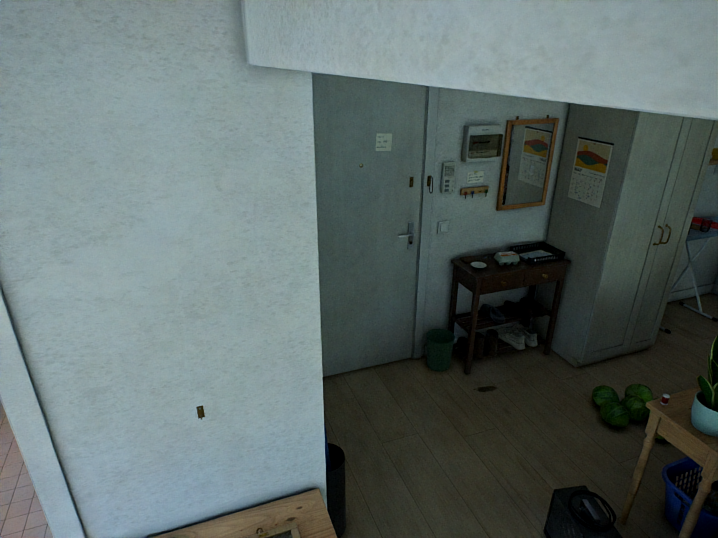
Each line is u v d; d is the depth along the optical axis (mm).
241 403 1441
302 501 1622
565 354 3741
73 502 1362
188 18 1015
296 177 1231
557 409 3224
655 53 191
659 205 3239
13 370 1155
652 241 3344
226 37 1054
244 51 1077
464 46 310
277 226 1265
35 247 1081
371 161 2999
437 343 3482
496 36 280
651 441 2198
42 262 1098
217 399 1406
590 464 2790
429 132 3045
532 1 249
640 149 2982
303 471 1639
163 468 1433
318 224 3038
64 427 1273
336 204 3028
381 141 2970
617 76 209
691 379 3528
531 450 2888
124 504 1434
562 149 3465
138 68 1018
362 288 3342
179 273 1221
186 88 1065
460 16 310
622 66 206
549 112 3322
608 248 3215
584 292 3466
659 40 189
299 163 1220
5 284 1089
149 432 1369
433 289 3567
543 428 3059
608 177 3129
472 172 3290
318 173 2908
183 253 1205
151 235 1161
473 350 3588
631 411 3069
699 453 1985
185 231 1185
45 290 1124
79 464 1330
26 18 922
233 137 1140
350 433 3012
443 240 3427
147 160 1093
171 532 1513
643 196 3152
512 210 3541
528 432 3026
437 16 335
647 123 2920
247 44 1055
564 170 3476
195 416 1402
